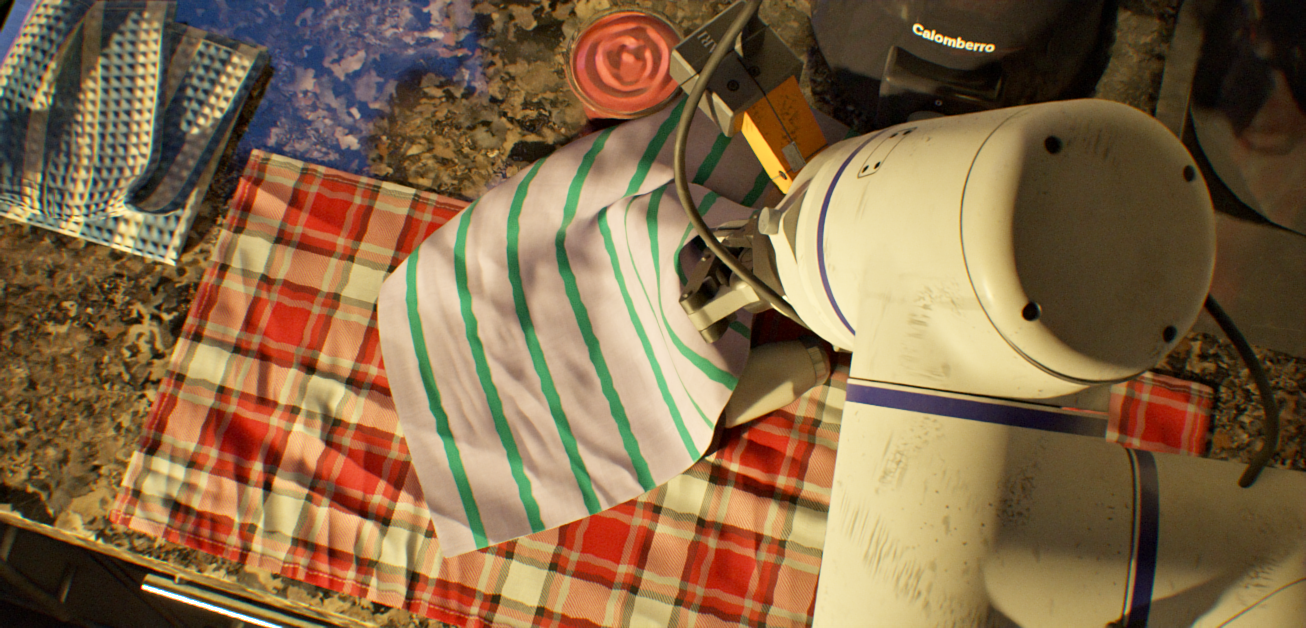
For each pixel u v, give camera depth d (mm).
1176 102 1004
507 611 1029
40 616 1941
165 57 1144
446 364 1080
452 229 1087
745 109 822
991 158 654
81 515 1055
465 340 1083
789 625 1022
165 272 1109
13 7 1178
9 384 1086
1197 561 674
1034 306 648
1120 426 1058
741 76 826
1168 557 675
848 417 720
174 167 1121
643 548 1040
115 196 1105
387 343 1086
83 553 1352
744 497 1049
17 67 1123
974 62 1029
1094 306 654
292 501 1055
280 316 1096
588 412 1068
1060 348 651
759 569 1034
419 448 1063
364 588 1035
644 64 1105
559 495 1051
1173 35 1100
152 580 1141
